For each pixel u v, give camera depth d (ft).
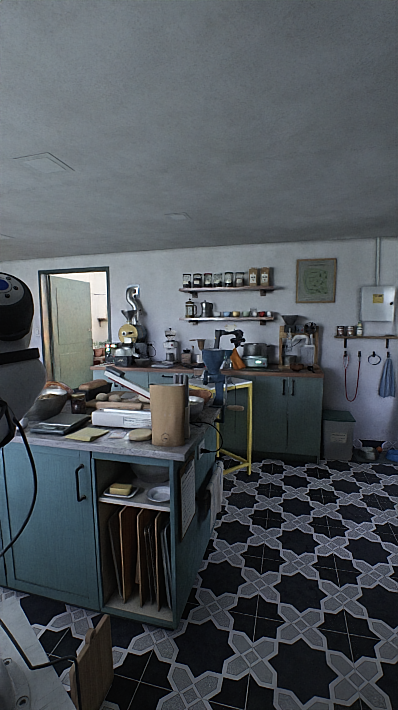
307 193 7.102
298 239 11.224
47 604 5.241
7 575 5.188
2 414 1.469
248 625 4.876
